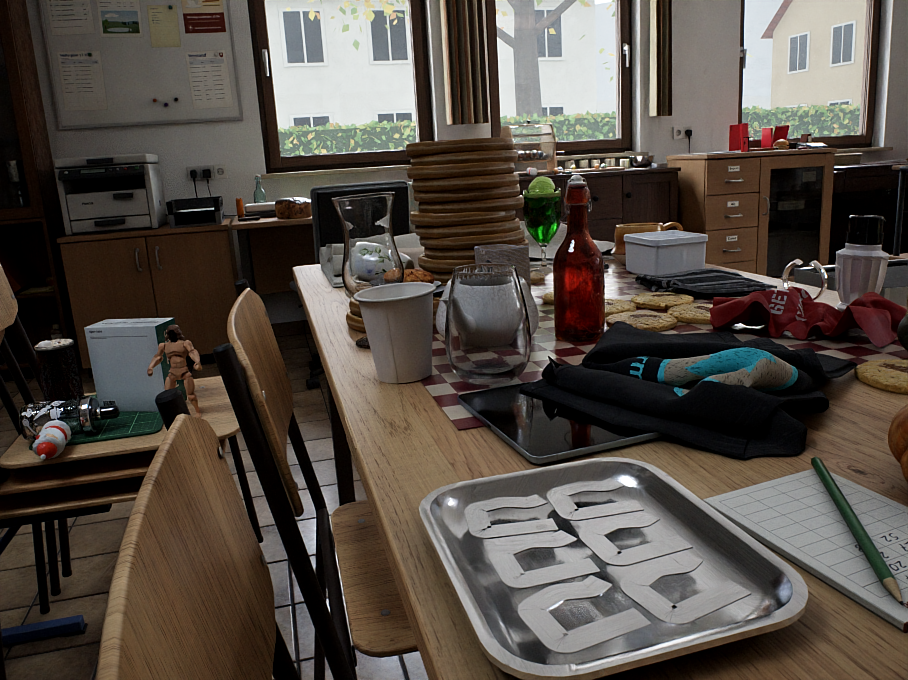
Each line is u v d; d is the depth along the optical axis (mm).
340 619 878
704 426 580
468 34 4039
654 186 4263
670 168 4243
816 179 4347
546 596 366
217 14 3771
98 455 1186
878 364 704
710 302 1073
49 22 3570
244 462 2446
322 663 1241
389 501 505
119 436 1245
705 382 575
